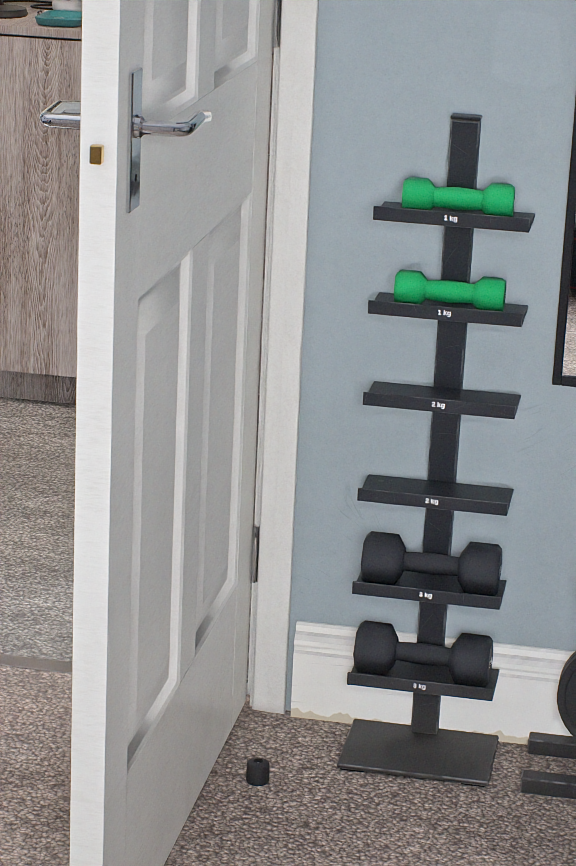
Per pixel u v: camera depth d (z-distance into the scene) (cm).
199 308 276.1
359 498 308.0
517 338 313.3
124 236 234.5
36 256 469.6
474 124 300.5
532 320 312.1
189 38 260.2
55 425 467.9
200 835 297.7
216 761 319.2
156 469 262.5
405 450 321.3
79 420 237.5
